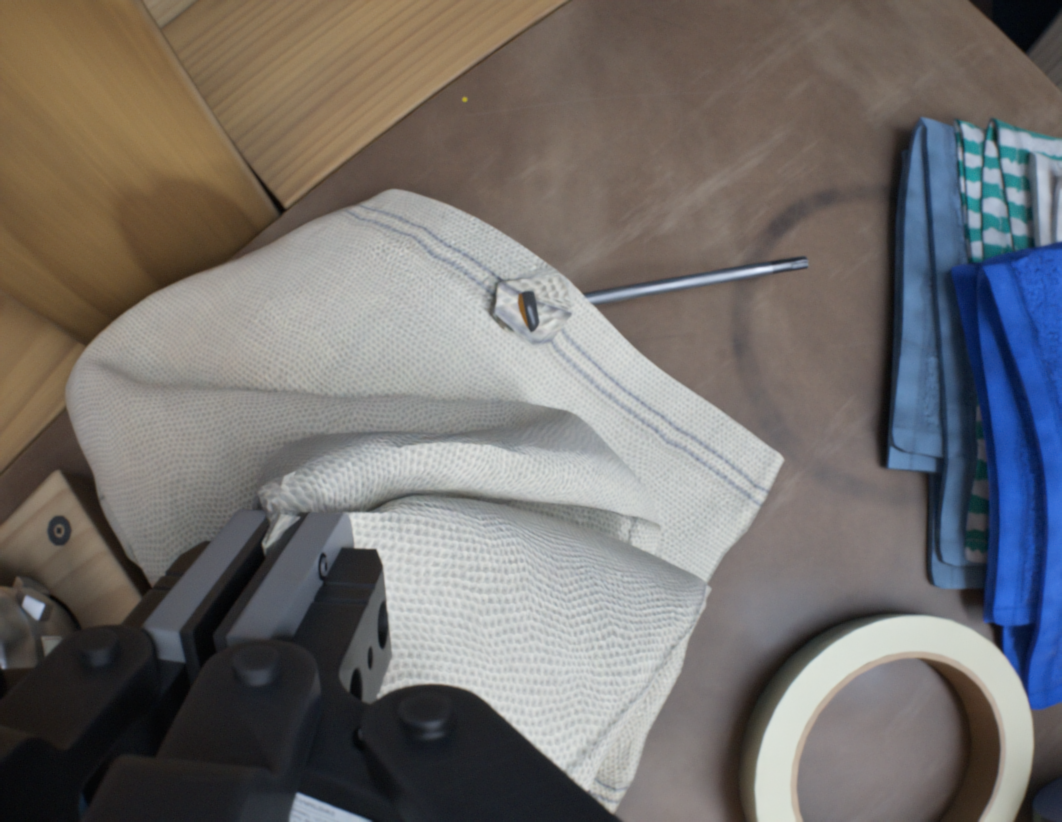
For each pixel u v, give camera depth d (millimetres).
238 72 336
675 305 312
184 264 302
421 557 141
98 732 71
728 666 286
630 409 299
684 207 320
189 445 247
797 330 310
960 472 283
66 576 255
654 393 302
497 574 154
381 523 136
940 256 299
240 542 111
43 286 247
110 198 242
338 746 78
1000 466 263
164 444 246
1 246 218
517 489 191
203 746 69
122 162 234
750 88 331
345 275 279
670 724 282
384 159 325
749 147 325
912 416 291
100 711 72
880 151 325
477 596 150
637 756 258
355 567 114
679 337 309
